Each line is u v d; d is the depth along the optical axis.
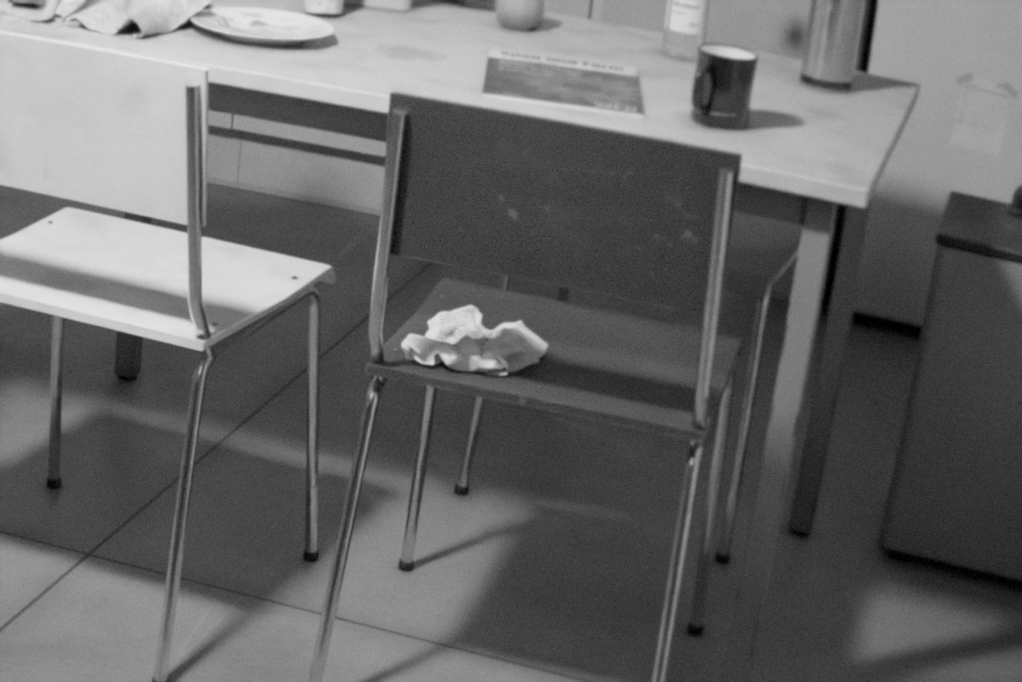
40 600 3.036
